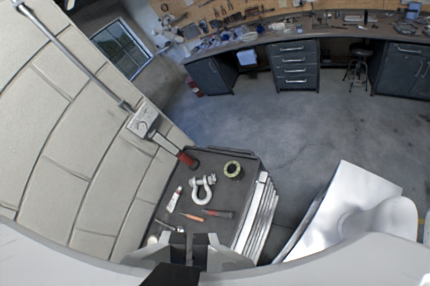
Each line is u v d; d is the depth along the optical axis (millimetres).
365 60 1522
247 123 2041
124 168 572
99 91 445
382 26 732
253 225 576
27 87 216
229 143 1994
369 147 1120
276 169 1519
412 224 109
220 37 1864
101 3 1632
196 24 2177
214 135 2198
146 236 628
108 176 510
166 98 3551
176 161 794
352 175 439
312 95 1788
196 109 2788
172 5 1895
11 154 192
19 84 191
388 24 705
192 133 2452
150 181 693
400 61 758
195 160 719
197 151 782
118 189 549
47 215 283
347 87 1577
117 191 545
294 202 1258
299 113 1743
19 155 215
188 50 2092
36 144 267
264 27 1619
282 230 1169
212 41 2088
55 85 300
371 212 207
